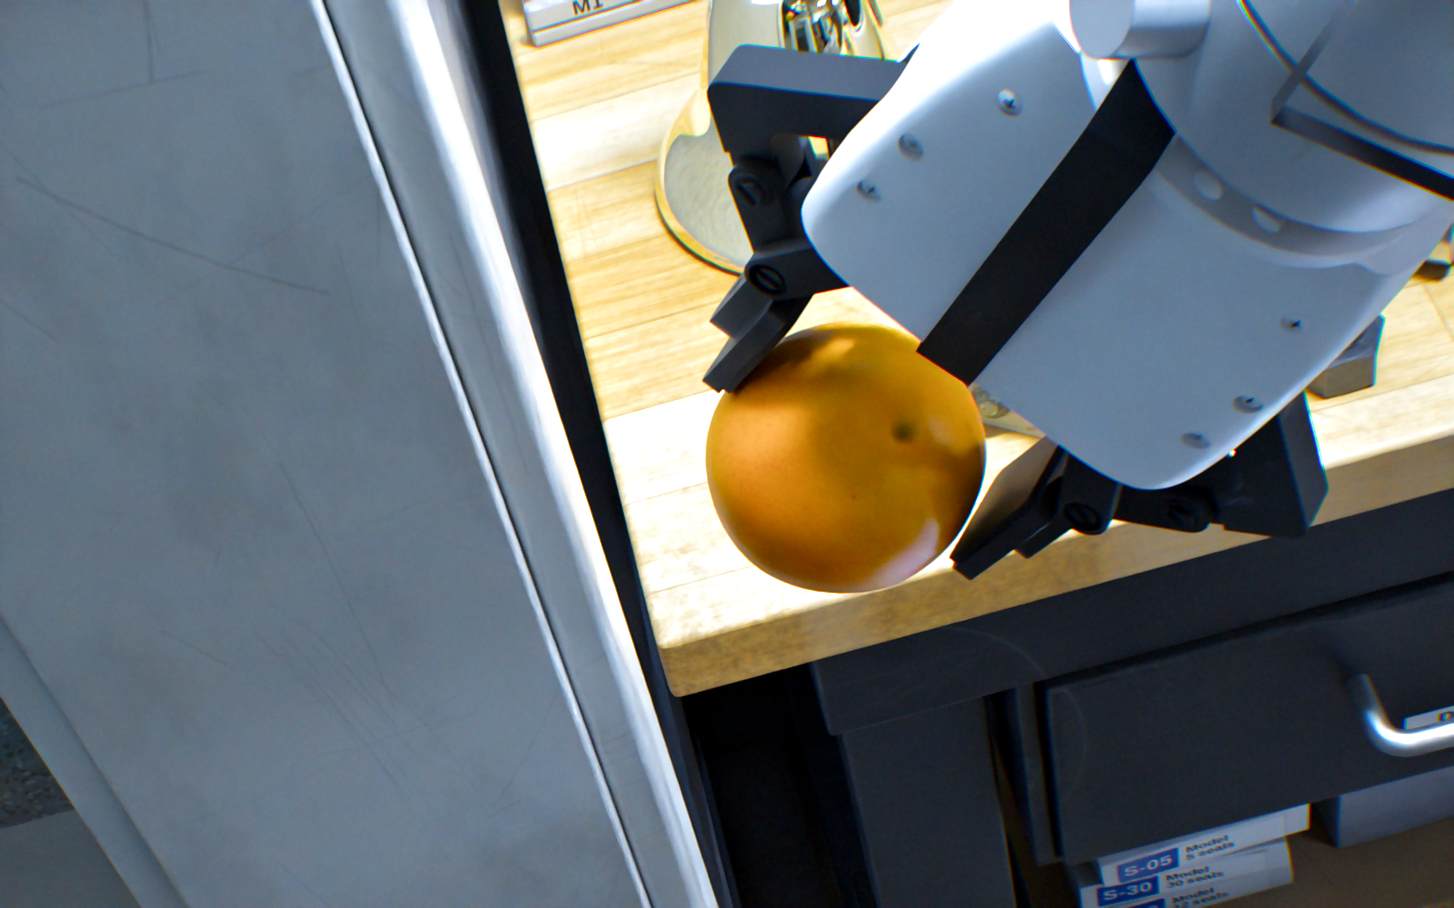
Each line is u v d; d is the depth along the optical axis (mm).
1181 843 1243
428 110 521
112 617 618
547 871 732
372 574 620
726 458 600
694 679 871
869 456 580
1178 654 948
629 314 944
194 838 694
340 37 505
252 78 500
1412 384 842
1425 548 922
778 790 1842
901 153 498
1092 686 952
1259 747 1001
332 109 509
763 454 590
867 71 519
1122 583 911
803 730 1703
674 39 1024
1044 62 460
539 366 651
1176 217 467
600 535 1158
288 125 510
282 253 536
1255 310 478
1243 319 481
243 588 617
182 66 496
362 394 572
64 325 543
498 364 580
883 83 515
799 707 1682
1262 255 450
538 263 1298
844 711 946
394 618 634
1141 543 849
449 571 624
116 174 514
